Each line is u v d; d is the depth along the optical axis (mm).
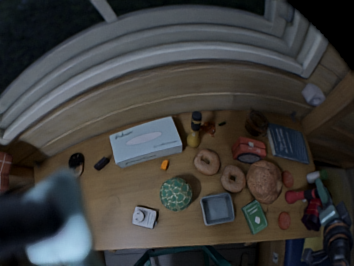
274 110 182
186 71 193
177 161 427
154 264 1275
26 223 75
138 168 490
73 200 94
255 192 276
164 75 224
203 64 152
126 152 440
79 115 396
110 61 184
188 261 1138
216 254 568
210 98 272
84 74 205
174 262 1193
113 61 181
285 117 167
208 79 197
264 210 315
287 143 197
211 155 351
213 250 638
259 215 316
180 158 420
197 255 1098
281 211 280
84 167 582
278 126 196
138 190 504
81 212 94
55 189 100
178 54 128
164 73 216
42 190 106
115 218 560
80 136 533
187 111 367
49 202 102
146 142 406
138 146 419
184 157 413
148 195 492
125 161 459
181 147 377
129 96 320
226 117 306
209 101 288
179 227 463
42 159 675
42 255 116
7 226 65
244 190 341
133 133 417
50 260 113
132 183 509
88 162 571
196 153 392
